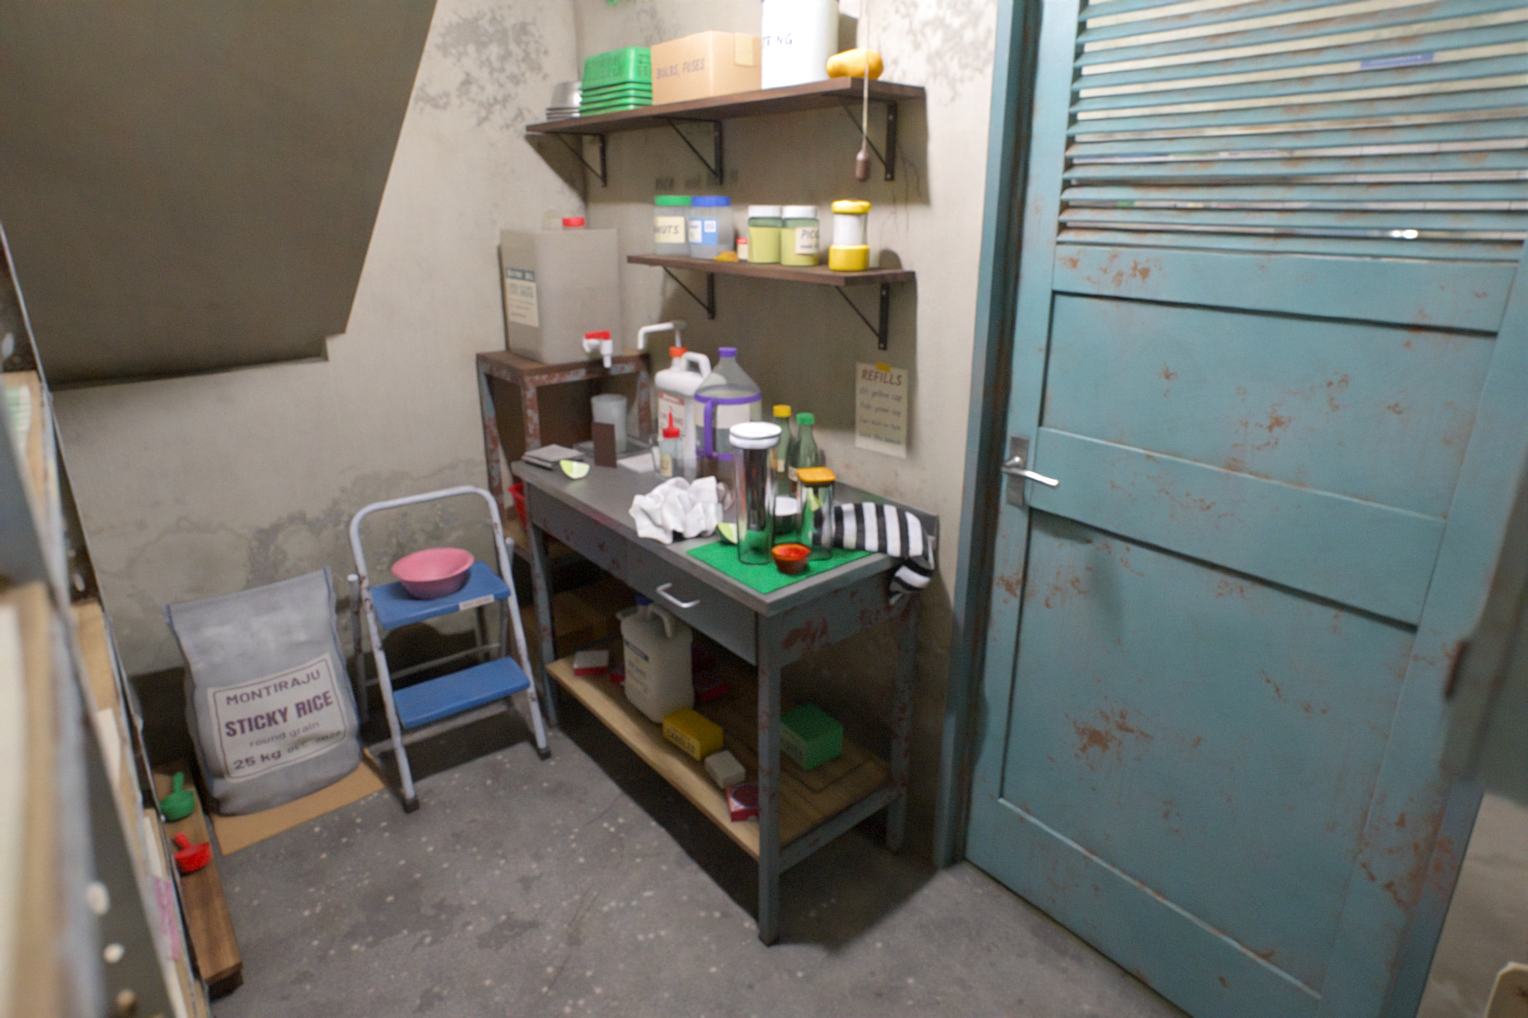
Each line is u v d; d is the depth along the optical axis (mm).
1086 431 1532
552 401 2695
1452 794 1138
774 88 1577
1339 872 1340
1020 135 1482
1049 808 1766
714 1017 1593
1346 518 1223
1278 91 1186
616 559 1924
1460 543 1125
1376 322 1158
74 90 1265
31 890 294
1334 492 1239
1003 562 1720
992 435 1658
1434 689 1181
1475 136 1035
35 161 1358
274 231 1739
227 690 2010
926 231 1628
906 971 1690
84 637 1178
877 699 2007
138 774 1399
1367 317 1155
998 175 1483
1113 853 1664
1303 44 3411
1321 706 1311
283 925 1791
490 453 2540
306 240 1808
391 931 1777
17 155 1335
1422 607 1173
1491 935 1138
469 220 2387
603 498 1973
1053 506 1603
